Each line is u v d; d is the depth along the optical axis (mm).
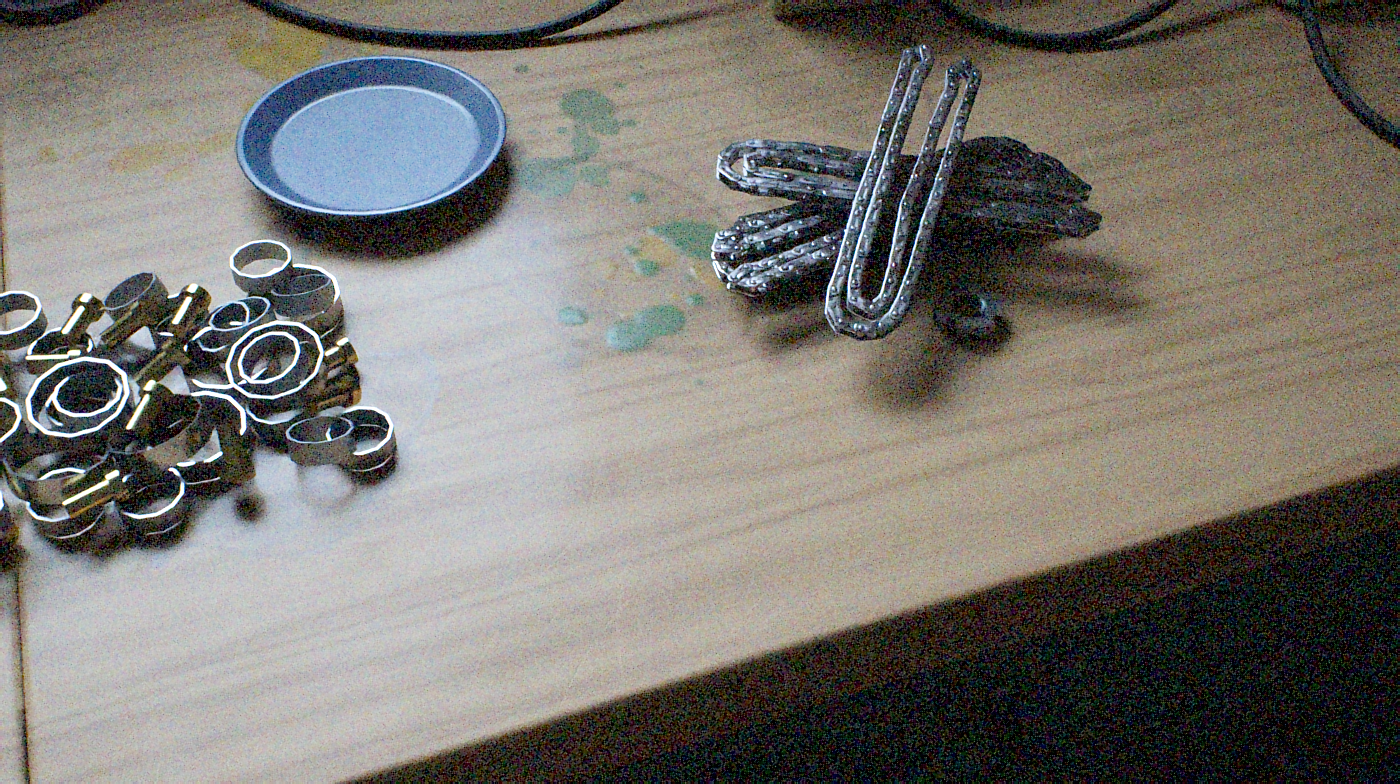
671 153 645
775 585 482
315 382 521
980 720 623
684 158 642
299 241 597
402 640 464
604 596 478
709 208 619
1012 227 574
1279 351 565
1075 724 664
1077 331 571
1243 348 566
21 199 612
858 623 473
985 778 576
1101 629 598
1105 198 629
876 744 604
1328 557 626
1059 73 694
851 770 614
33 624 466
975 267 596
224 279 580
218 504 501
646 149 646
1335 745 830
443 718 445
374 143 631
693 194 625
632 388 544
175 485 505
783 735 567
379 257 592
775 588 481
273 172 615
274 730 441
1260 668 695
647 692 454
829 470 518
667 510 503
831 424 533
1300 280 595
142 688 450
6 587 476
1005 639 513
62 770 430
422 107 650
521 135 651
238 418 525
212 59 686
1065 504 509
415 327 564
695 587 481
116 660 457
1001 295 584
